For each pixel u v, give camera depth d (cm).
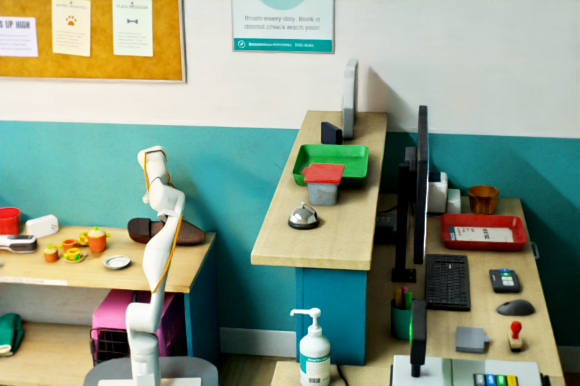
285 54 342.3
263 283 378.8
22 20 348.9
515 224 323.7
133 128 360.9
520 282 286.5
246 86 348.8
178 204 316.0
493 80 335.9
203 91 351.7
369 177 282.3
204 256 351.5
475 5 326.8
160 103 355.7
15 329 383.9
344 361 244.0
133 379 308.6
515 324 248.1
